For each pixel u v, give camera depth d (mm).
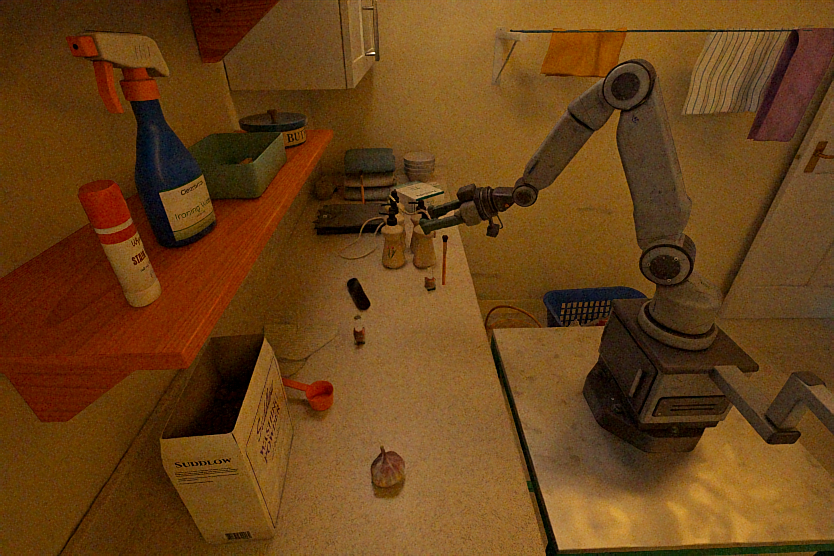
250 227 535
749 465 745
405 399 810
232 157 785
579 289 2285
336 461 696
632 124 622
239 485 514
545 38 1751
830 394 502
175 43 773
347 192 1706
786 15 1732
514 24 1720
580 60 1615
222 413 601
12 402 444
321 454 707
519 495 644
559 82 1846
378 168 1658
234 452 480
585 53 1600
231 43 851
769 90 1558
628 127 626
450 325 1008
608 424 801
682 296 682
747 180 2125
